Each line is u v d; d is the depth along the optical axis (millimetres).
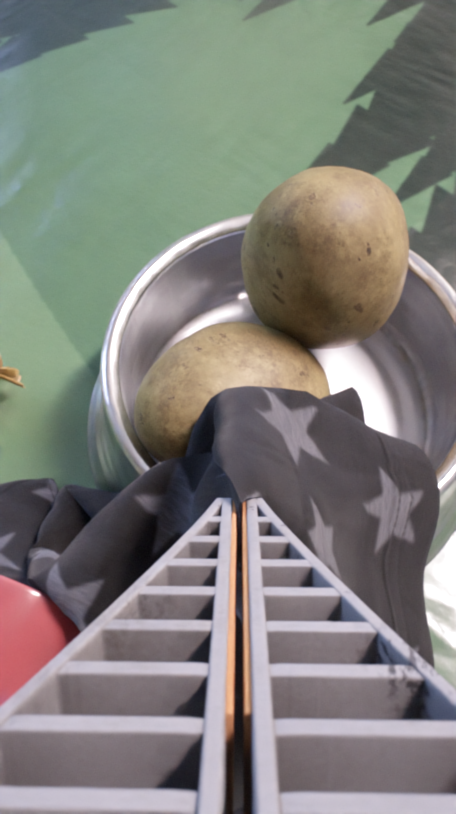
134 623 105
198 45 469
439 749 79
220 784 71
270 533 151
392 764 80
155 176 411
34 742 80
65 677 92
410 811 68
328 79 452
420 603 239
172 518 234
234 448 178
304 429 227
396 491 235
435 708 88
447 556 303
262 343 256
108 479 303
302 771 81
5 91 446
